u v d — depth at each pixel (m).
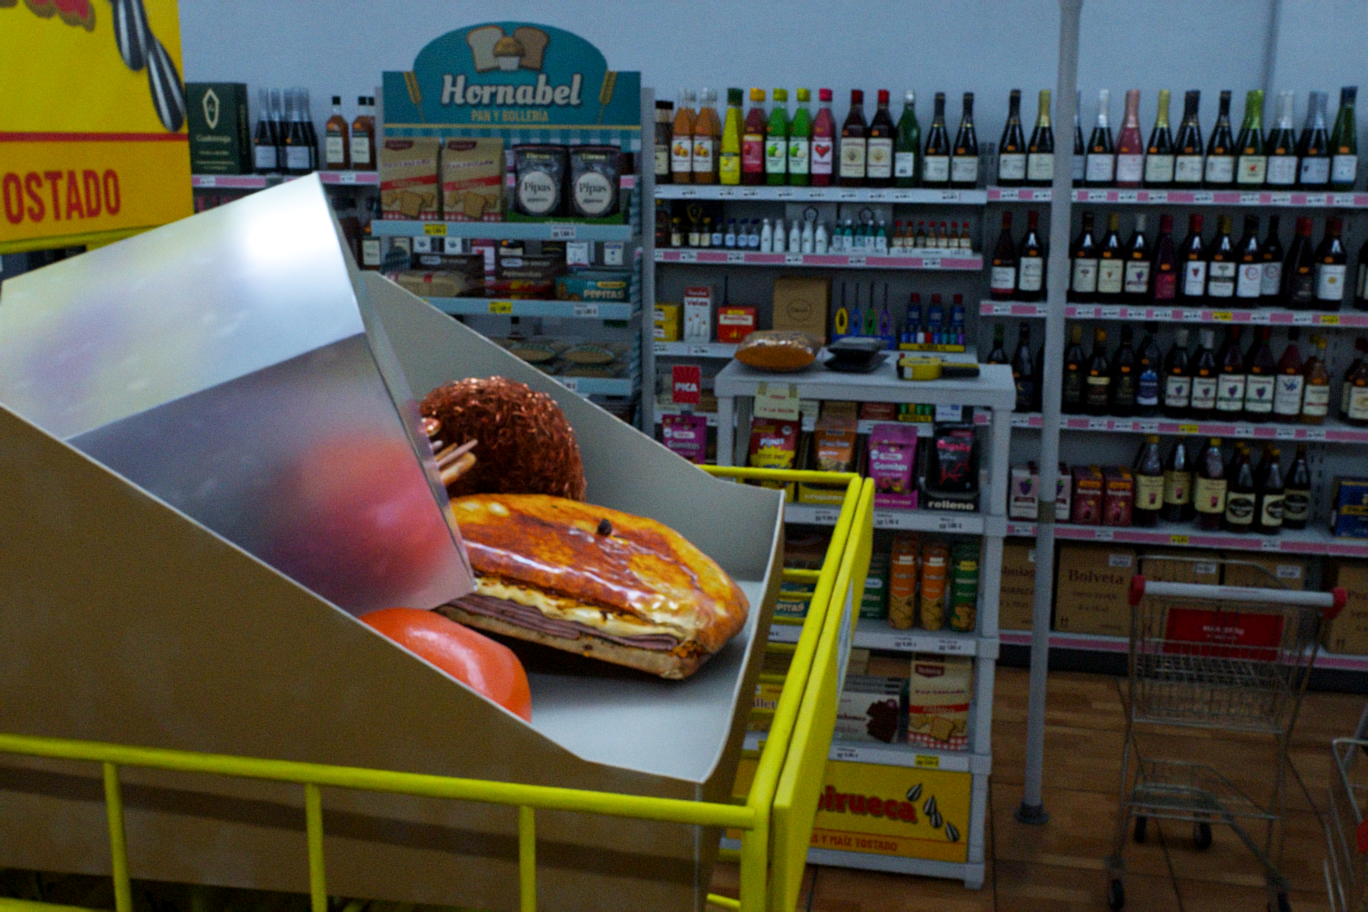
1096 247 4.542
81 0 0.571
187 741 0.357
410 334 0.624
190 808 0.361
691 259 4.770
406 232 3.303
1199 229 4.475
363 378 0.371
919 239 4.701
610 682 0.499
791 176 4.689
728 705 0.480
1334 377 4.675
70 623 0.353
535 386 0.621
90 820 0.366
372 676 0.345
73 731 0.361
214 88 5.019
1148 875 3.514
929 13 4.814
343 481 0.389
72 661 0.356
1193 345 4.741
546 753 0.343
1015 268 4.622
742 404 3.577
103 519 0.345
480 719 0.343
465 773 0.347
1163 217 4.497
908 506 3.267
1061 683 4.743
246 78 5.350
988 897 3.401
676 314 4.875
